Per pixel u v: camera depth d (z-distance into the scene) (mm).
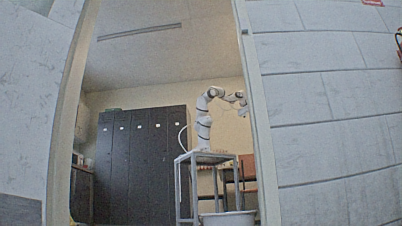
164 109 3873
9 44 960
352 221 806
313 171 911
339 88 1033
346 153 918
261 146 976
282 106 1032
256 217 3559
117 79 4393
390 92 991
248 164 2418
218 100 4385
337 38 1140
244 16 1246
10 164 848
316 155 934
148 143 3700
